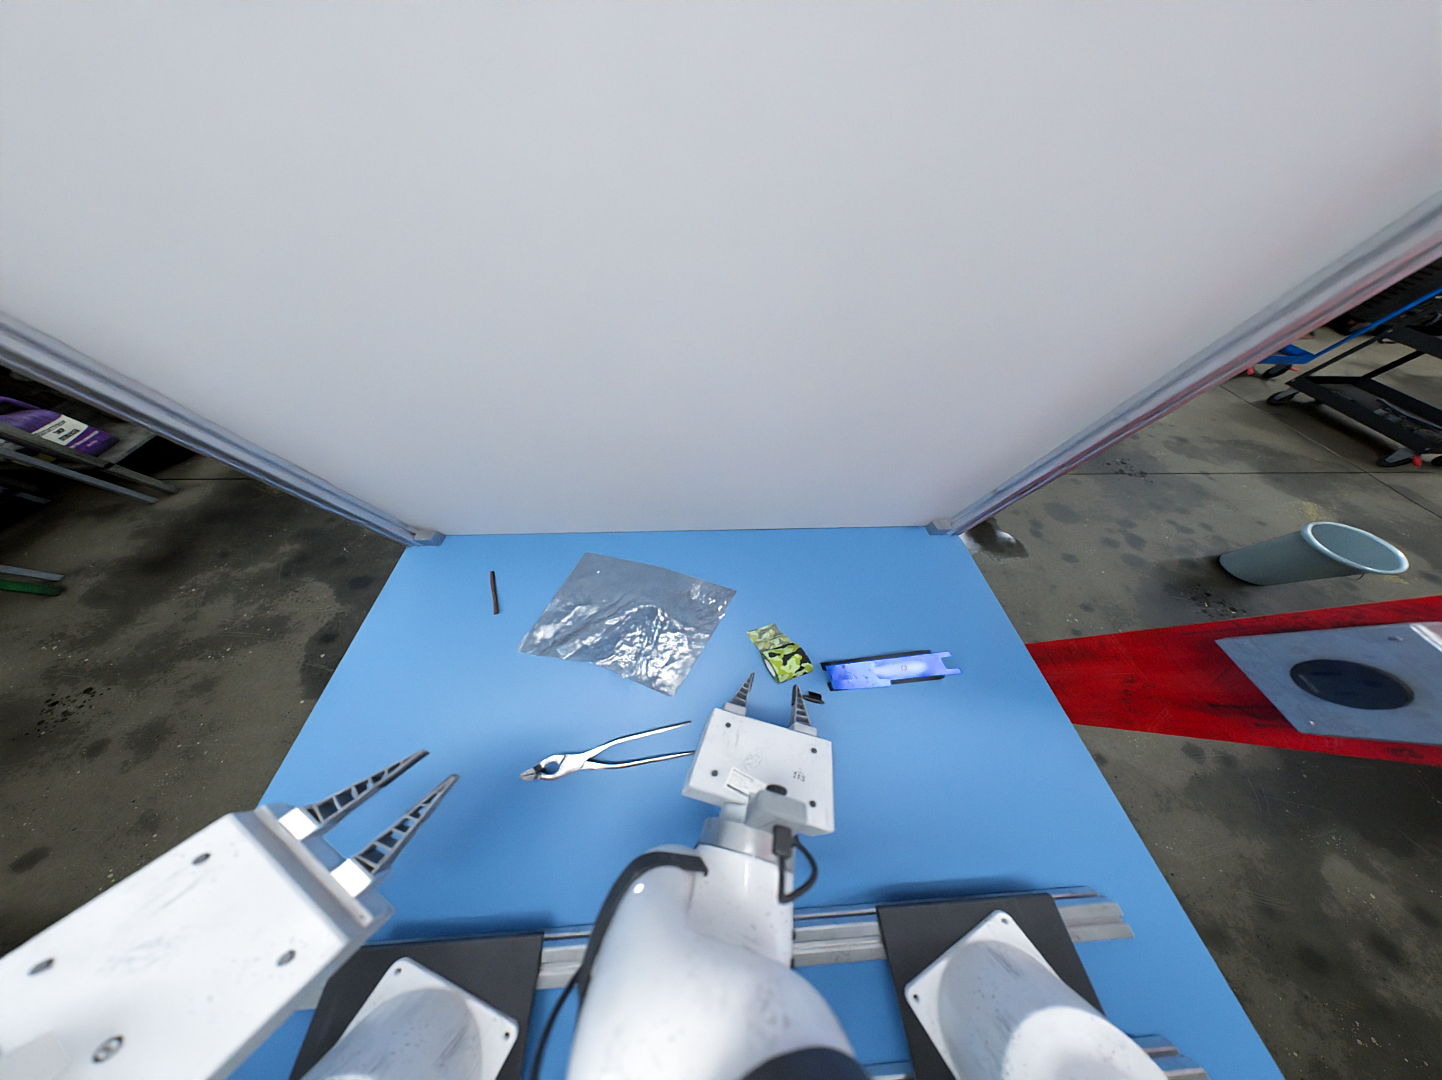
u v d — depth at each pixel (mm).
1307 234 217
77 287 218
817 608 523
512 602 514
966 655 487
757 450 400
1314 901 824
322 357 269
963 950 292
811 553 583
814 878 208
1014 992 250
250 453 358
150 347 256
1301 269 237
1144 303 255
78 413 1471
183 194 180
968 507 557
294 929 179
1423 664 261
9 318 231
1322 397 1960
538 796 379
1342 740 331
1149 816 911
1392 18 145
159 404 295
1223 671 405
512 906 329
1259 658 339
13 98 150
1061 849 365
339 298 230
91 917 171
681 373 296
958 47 147
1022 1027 231
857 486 486
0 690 1008
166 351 260
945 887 345
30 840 821
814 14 138
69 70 144
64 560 1267
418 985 275
